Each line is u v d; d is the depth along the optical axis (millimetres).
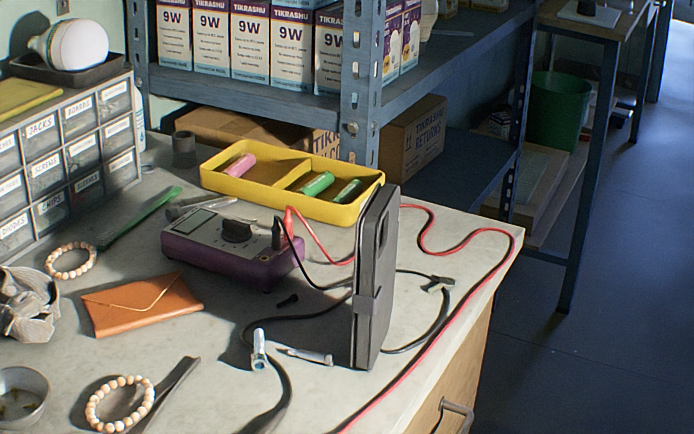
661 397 1703
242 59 1032
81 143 820
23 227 792
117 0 1023
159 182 938
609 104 1705
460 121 2701
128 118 885
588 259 2264
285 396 610
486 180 1618
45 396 559
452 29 1341
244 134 1109
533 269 2206
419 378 636
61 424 557
